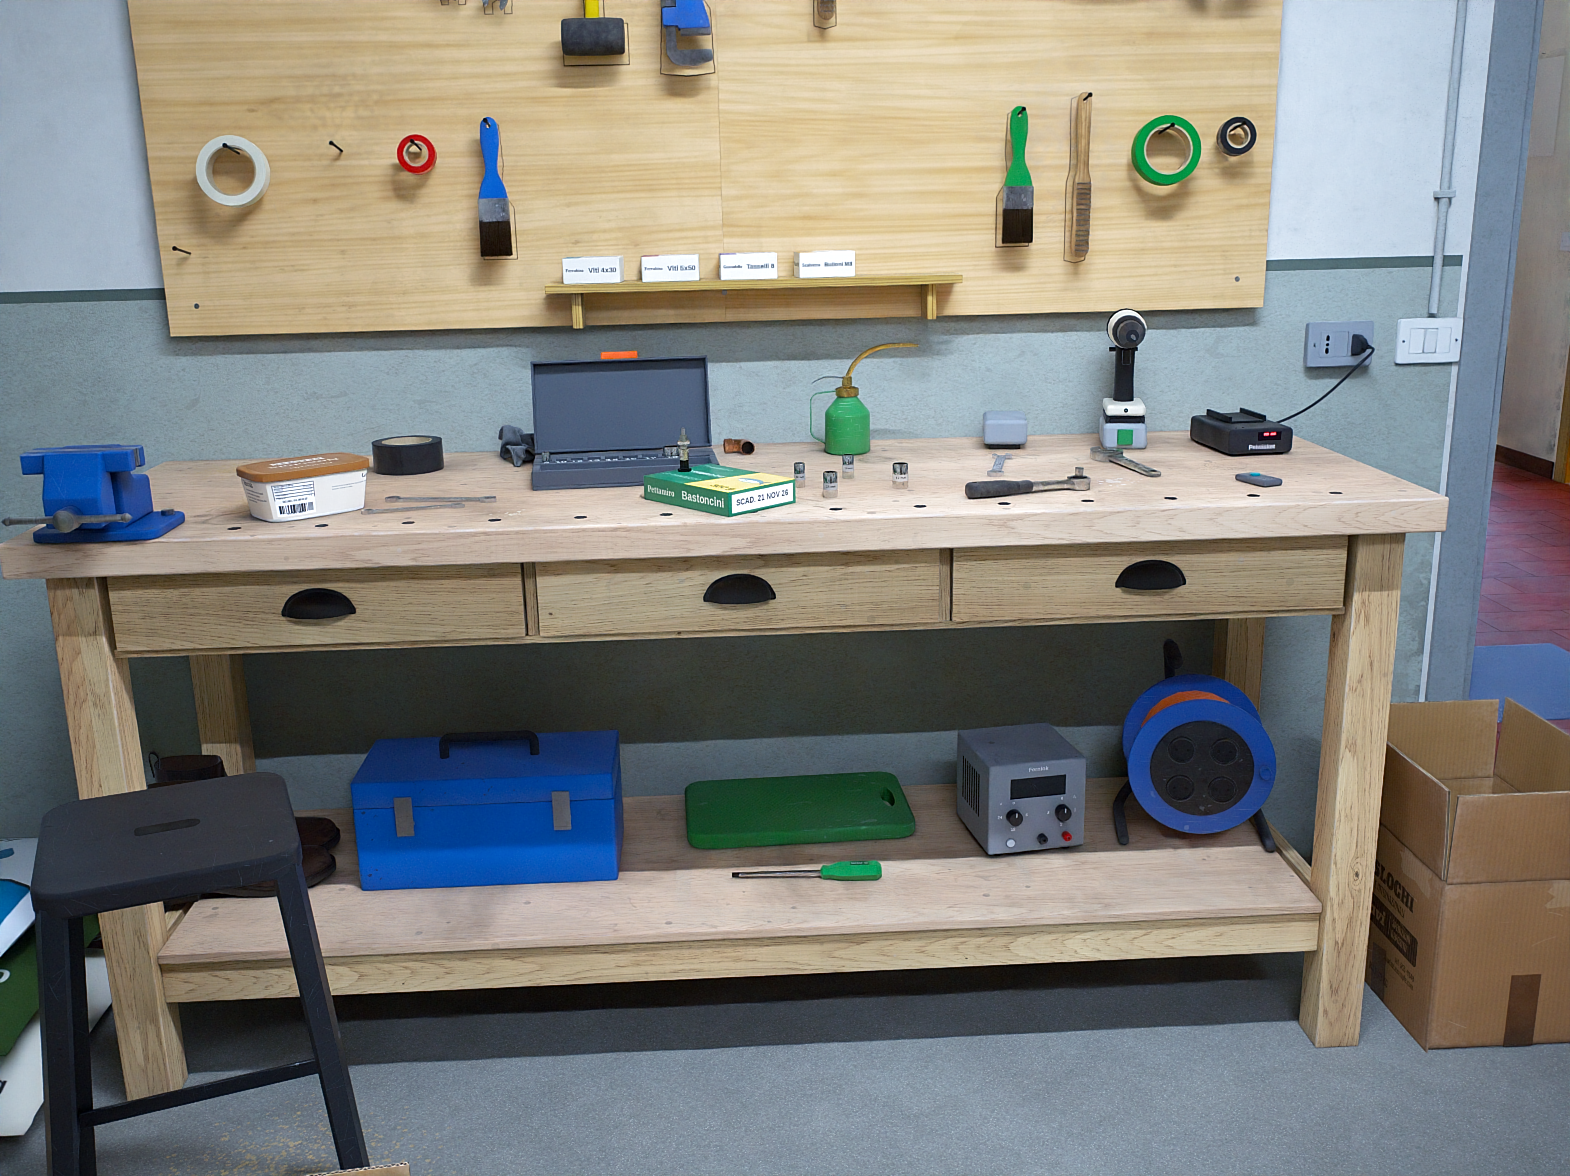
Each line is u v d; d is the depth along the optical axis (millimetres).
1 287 2485
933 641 2731
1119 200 2503
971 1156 2072
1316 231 2568
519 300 2498
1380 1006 2424
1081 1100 2193
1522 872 2220
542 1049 2357
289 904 1597
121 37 2392
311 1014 1622
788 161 2460
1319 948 2281
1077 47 2435
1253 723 2378
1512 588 4862
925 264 2515
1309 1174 2018
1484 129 2525
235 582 2041
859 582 2085
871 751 2782
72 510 1877
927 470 2322
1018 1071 2269
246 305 2478
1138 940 2270
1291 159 2533
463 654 2693
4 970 2232
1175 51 2444
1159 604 2116
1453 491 2692
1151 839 2497
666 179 2458
